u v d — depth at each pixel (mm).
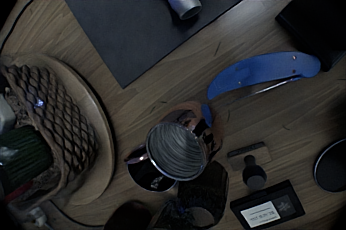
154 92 288
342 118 224
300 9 184
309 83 226
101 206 402
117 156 345
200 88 267
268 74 220
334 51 191
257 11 220
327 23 160
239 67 227
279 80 236
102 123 287
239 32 233
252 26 227
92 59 302
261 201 274
